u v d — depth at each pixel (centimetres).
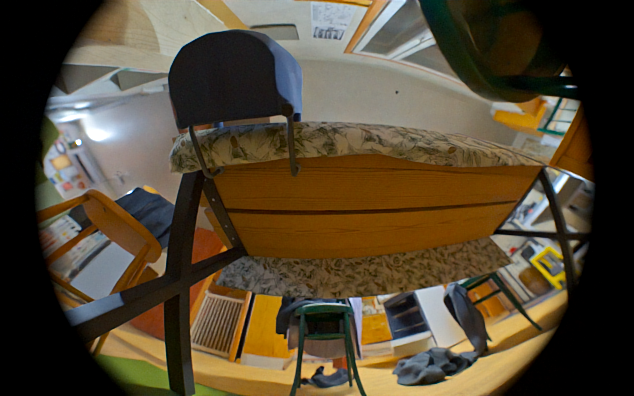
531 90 10.7
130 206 49.7
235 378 52.9
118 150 188.1
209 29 46.6
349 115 195.2
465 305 62.0
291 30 84.8
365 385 49.8
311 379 62.1
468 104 170.1
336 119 198.8
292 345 69.6
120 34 16.2
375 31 76.6
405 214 64.9
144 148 191.7
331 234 71.6
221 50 21.0
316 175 53.3
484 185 55.7
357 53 125.6
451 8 8.2
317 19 72.2
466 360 35.1
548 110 74.1
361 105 186.9
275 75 25.0
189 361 27.0
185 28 34.7
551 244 61.8
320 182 54.9
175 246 36.5
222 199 59.6
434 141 35.4
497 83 11.6
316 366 132.1
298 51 135.1
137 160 203.8
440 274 67.9
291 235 72.1
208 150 38.7
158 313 109.5
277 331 72.5
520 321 54.0
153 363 33.5
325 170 52.2
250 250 81.3
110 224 31.1
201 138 38.9
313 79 169.2
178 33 32.8
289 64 29.5
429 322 108.2
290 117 33.7
